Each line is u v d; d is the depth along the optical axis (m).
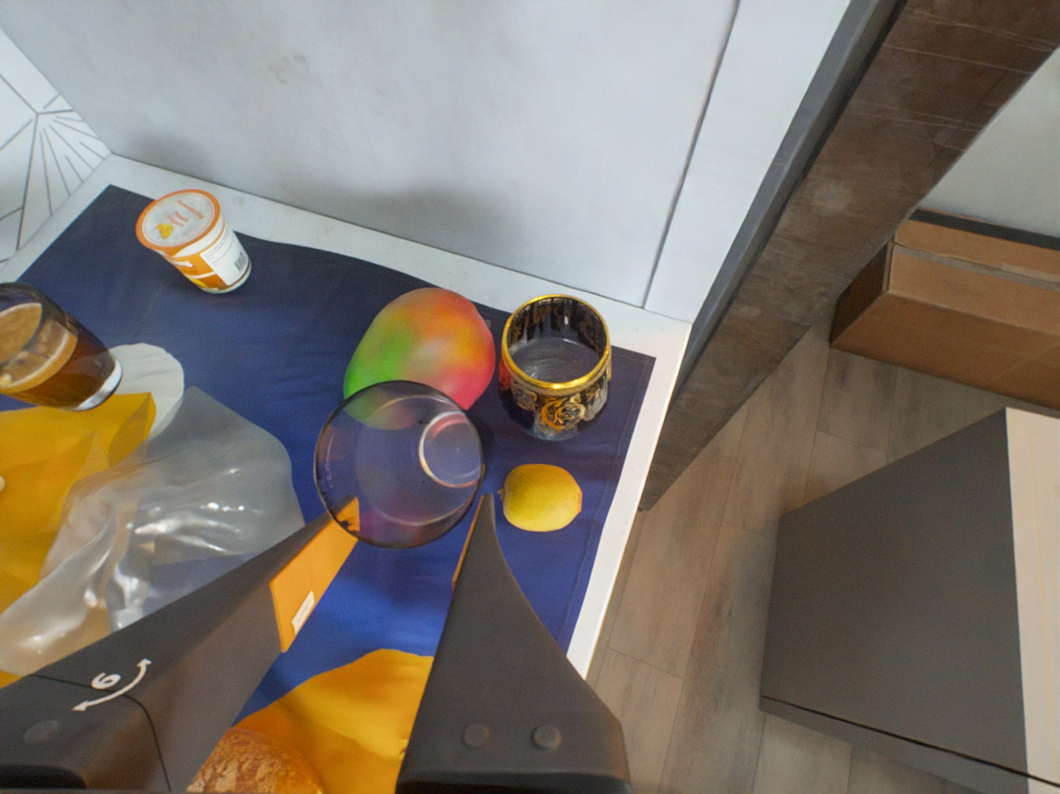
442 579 0.367
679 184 0.332
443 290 0.382
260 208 0.520
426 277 0.478
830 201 0.356
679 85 0.277
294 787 0.281
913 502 0.783
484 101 0.331
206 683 0.115
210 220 0.423
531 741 0.086
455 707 0.093
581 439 0.408
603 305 0.458
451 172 0.398
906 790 1.048
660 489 1.029
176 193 0.438
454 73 0.321
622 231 0.386
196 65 0.398
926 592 0.704
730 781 1.065
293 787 0.280
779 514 1.279
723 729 1.102
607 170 0.343
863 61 0.298
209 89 0.416
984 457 0.666
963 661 0.613
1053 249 1.247
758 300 0.466
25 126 0.482
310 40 0.339
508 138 0.350
